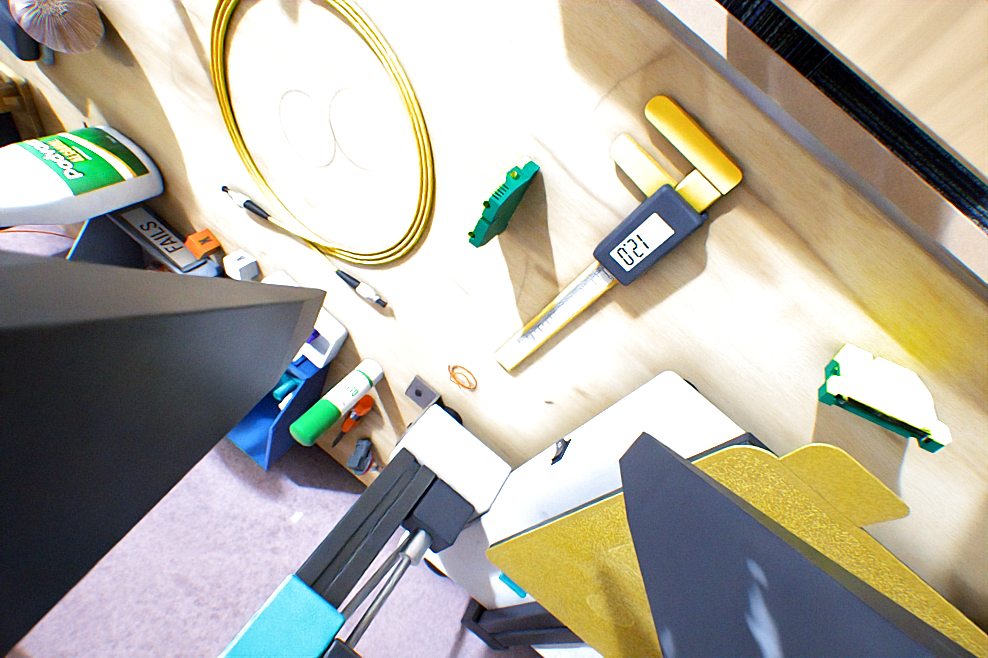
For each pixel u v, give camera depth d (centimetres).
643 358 29.1
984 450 22.5
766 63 65.5
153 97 37.7
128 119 41.3
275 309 6.2
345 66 27.3
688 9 66.2
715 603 7.2
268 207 38.8
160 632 49.2
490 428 42.0
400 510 35.4
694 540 7.9
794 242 21.2
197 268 47.6
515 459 43.0
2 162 36.7
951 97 13.5
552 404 35.9
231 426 6.8
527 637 46.2
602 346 30.2
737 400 27.6
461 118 25.6
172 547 53.4
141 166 42.0
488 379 38.0
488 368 37.1
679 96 20.1
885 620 5.3
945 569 27.4
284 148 33.8
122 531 5.3
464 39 23.1
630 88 20.8
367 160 30.6
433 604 62.8
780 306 23.2
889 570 16.5
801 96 65.8
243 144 35.5
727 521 7.5
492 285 31.7
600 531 24.2
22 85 45.7
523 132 24.4
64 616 46.6
